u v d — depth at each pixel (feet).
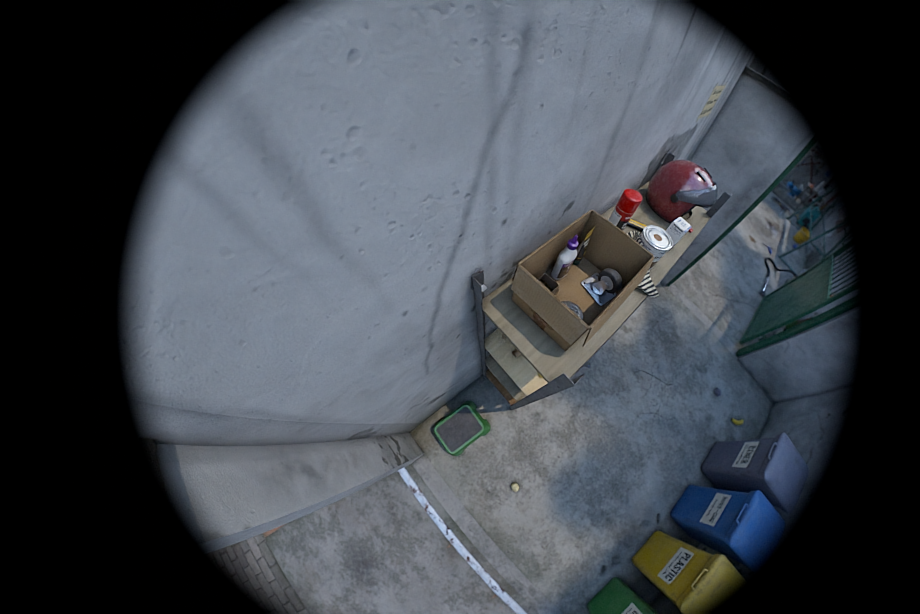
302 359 1.291
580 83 1.099
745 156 3.491
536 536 4.517
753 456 3.710
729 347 6.394
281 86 0.440
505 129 1.080
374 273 1.241
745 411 5.512
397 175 0.918
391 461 3.584
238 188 0.543
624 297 1.878
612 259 2.274
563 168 1.674
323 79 0.498
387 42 0.518
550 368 2.075
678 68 1.480
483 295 2.327
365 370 1.923
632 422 5.574
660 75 1.432
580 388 5.969
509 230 1.852
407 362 2.396
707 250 5.532
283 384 1.307
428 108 0.777
